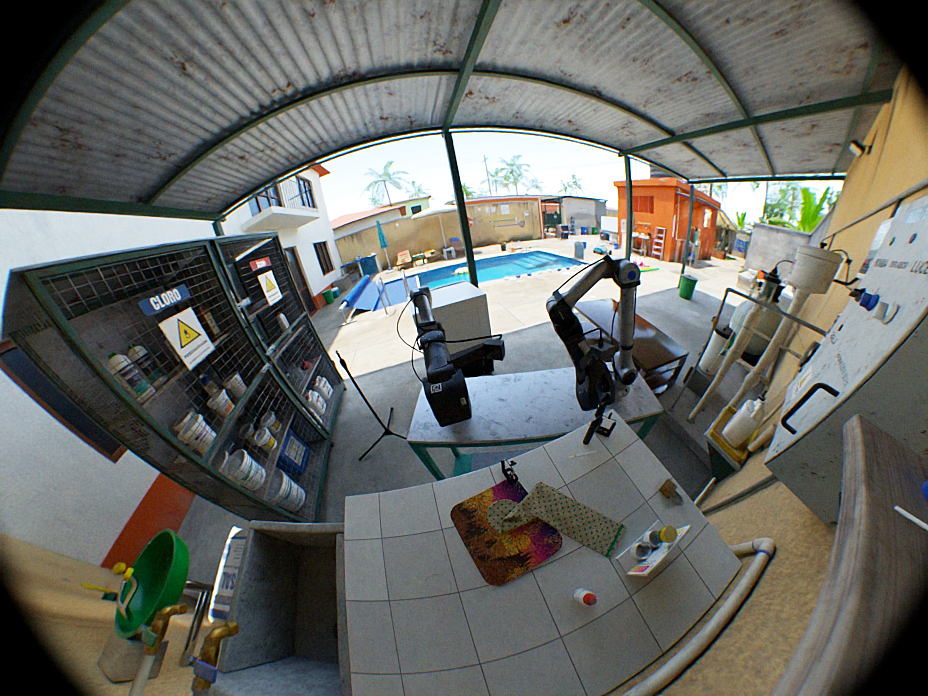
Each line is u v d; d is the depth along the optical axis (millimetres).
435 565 281
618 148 1569
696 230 4459
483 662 108
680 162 1444
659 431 1131
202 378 673
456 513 381
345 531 338
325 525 384
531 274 4581
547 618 162
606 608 146
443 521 369
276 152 771
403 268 8399
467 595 223
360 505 404
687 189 3580
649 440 1109
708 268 4569
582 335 497
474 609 197
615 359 641
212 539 556
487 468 474
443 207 6914
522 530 326
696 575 117
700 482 697
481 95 862
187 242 393
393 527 358
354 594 210
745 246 6762
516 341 2485
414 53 411
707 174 1459
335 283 6957
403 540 331
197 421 452
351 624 153
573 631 129
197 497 809
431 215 8391
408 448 1495
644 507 282
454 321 1665
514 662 103
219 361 864
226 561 323
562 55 426
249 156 636
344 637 142
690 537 180
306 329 1740
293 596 269
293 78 305
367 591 221
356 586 227
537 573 242
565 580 216
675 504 252
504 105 1005
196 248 455
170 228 867
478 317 1721
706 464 753
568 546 274
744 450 419
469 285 1884
